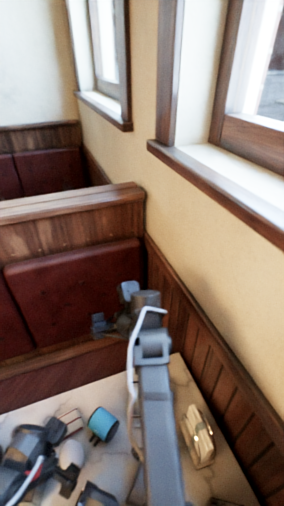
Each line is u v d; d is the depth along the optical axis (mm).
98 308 1168
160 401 392
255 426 624
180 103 633
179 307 930
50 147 2073
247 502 653
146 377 413
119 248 1008
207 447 643
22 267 917
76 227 951
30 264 927
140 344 440
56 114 2016
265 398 555
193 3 525
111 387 883
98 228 986
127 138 1062
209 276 678
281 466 561
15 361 1280
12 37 1678
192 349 898
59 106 1991
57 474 579
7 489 424
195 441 725
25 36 1696
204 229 649
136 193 935
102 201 899
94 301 1132
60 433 579
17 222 843
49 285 993
